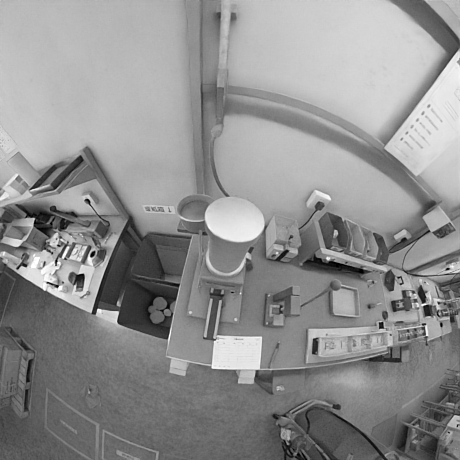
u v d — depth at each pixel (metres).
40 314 1.166
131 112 0.286
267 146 0.376
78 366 1.002
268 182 0.518
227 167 0.492
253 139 0.364
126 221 0.840
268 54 0.123
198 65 0.155
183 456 0.703
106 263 0.719
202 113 0.289
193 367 1.135
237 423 0.893
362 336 0.481
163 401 0.973
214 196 0.652
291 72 0.148
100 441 0.654
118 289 0.958
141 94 0.235
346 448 0.289
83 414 0.765
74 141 0.339
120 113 0.282
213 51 0.134
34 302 1.217
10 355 0.637
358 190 0.388
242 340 0.546
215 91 0.220
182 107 0.286
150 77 0.191
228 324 0.573
